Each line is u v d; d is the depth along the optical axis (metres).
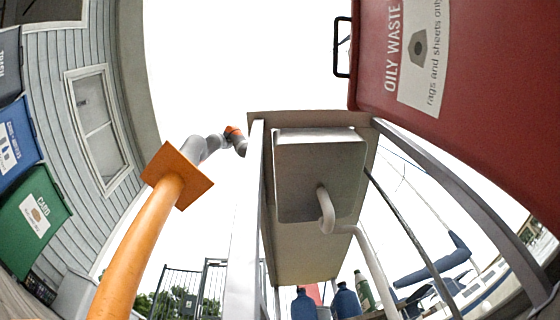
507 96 0.095
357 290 0.706
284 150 0.673
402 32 0.228
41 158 0.609
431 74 0.196
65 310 0.522
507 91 0.094
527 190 0.080
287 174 0.723
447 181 0.382
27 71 0.478
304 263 1.294
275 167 0.704
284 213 0.821
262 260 3.319
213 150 1.341
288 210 0.814
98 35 1.412
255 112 0.740
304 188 0.763
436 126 0.206
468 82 0.142
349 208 0.846
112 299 0.296
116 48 1.882
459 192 0.339
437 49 0.173
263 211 0.933
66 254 0.985
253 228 0.276
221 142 1.395
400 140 0.589
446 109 0.184
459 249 4.505
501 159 0.113
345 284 0.887
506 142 0.105
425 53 0.196
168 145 0.808
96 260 1.435
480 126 0.137
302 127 0.790
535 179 0.071
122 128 2.328
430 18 0.165
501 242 0.198
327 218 0.627
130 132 2.547
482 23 0.095
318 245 1.193
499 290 1.924
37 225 0.498
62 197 0.804
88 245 1.384
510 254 0.168
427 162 0.460
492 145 0.123
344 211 0.852
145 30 1.903
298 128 0.791
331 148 0.686
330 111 0.764
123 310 0.305
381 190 0.723
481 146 0.138
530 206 0.076
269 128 0.778
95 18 1.234
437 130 0.205
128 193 2.431
